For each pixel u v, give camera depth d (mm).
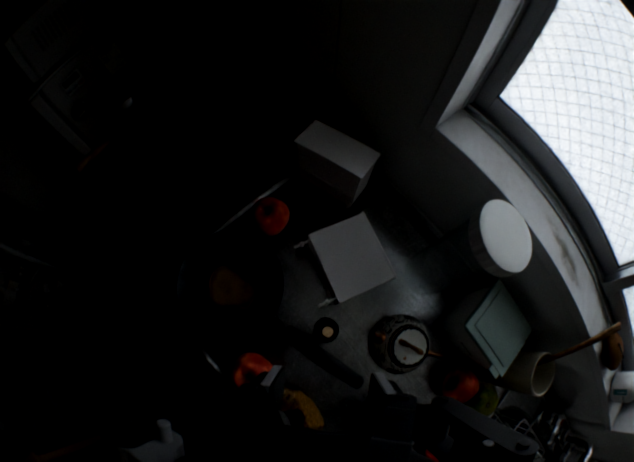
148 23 417
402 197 455
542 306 285
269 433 55
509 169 265
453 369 360
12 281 701
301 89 450
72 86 379
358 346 406
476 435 53
